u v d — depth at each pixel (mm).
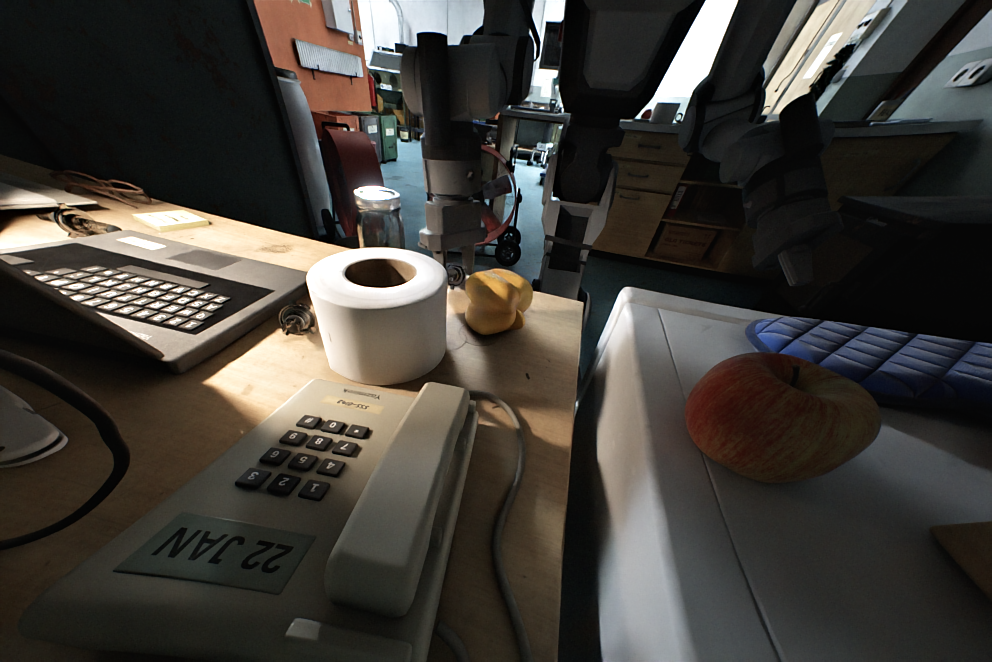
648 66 641
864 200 1395
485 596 223
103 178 1013
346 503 215
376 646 147
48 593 169
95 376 344
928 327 1283
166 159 1123
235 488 217
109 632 163
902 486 224
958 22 2765
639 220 2551
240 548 185
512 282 420
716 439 205
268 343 407
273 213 1510
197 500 208
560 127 6240
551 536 257
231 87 1256
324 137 2181
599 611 234
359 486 228
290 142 1496
